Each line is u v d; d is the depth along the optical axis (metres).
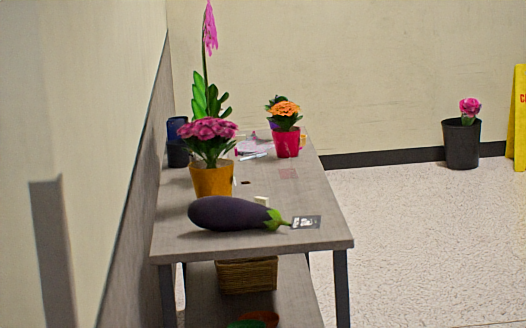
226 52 6.913
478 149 6.889
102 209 2.476
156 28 5.471
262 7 6.863
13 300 1.866
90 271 2.172
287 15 6.883
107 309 2.380
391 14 6.916
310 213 3.517
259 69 6.948
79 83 2.235
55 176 1.822
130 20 3.766
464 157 6.852
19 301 1.867
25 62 1.778
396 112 7.057
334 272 3.281
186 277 4.650
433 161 7.135
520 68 6.769
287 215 3.513
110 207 2.651
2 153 1.809
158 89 5.174
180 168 4.205
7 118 1.796
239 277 4.381
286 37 6.913
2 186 1.821
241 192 3.815
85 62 2.366
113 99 2.942
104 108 2.692
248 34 6.896
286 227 3.391
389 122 7.069
